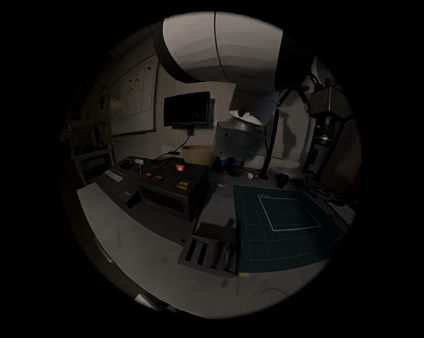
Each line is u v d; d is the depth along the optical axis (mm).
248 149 202
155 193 136
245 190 266
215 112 493
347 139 239
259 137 173
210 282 58
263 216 162
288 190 263
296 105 340
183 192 128
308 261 51
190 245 93
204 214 174
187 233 124
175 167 225
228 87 415
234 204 208
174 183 150
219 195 242
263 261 76
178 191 129
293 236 101
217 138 175
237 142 184
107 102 656
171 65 59
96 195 143
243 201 215
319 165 403
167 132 618
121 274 205
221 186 279
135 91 523
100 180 177
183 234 121
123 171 225
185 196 120
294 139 418
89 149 585
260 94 89
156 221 135
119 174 210
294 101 335
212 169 434
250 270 67
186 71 66
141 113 591
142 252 77
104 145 897
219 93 442
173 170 205
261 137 173
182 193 126
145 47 337
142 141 716
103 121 821
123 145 827
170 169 209
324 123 78
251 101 101
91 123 785
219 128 157
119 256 57
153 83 471
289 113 374
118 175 206
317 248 61
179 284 51
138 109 584
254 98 96
